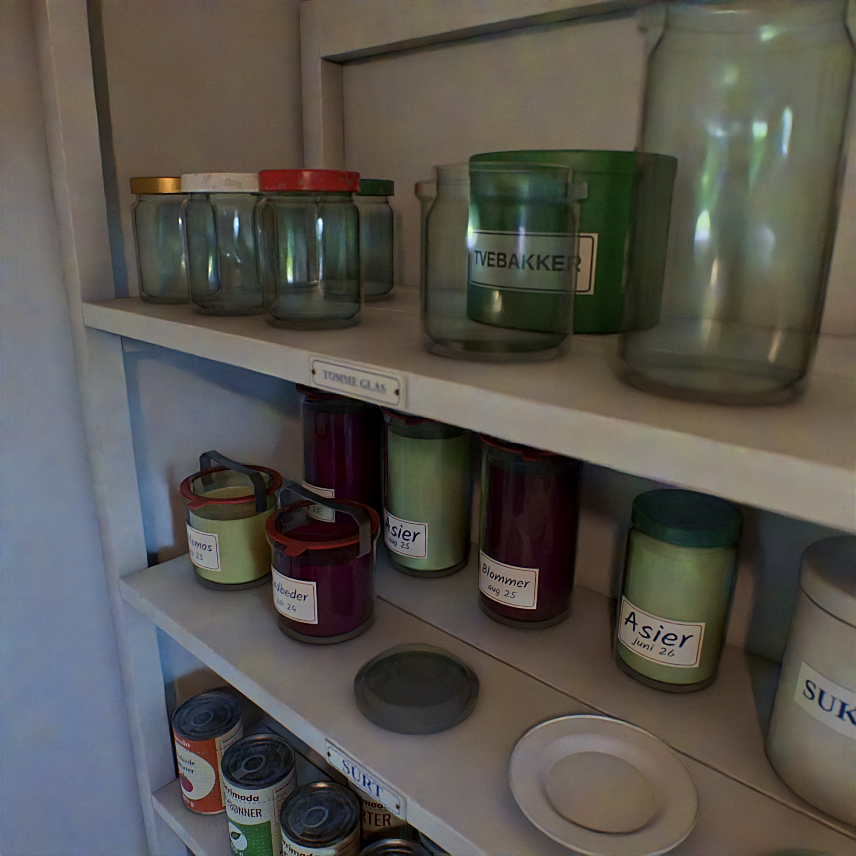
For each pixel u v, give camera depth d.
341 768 0.492
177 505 0.794
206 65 0.709
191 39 0.692
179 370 0.761
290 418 0.889
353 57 0.754
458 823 0.430
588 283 0.474
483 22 0.613
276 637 0.617
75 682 0.744
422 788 0.456
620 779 0.458
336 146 0.799
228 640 0.611
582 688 0.555
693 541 0.508
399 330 0.492
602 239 0.466
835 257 0.499
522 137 0.650
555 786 0.452
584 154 0.448
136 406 0.732
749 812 0.438
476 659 0.590
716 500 0.561
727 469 0.263
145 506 0.764
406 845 0.614
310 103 0.782
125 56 0.649
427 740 0.499
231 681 0.584
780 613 0.582
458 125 0.695
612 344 0.452
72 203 0.602
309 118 0.788
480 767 0.474
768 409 0.308
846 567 0.429
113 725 0.789
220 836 0.740
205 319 0.531
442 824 0.431
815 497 0.243
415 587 0.702
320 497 0.617
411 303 0.632
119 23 0.638
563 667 0.581
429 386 0.357
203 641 0.609
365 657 0.591
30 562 0.683
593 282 0.473
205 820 0.759
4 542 0.660
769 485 0.253
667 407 0.309
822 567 0.431
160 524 0.782
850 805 0.420
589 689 0.554
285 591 0.596
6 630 0.678
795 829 0.424
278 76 0.773
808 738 0.434
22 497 0.664
